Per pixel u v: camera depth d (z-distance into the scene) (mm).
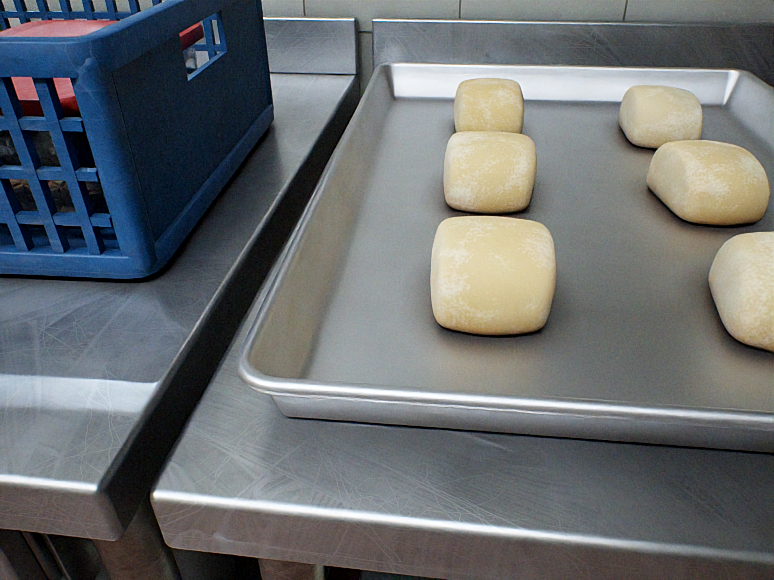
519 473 269
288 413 291
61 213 377
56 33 541
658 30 734
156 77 389
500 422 276
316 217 394
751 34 724
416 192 502
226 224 465
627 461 274
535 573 256
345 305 371
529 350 334
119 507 281
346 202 459
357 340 343
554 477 267
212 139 488
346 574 1130
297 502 258
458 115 591
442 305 336
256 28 587
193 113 449
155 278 403
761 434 261
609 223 454
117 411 303
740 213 437
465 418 277
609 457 276
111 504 274
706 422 244
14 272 397
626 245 427
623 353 331
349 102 765
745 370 319
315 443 284
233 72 529
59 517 278
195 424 295
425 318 359
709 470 270
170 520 269
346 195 463
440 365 324
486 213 465
